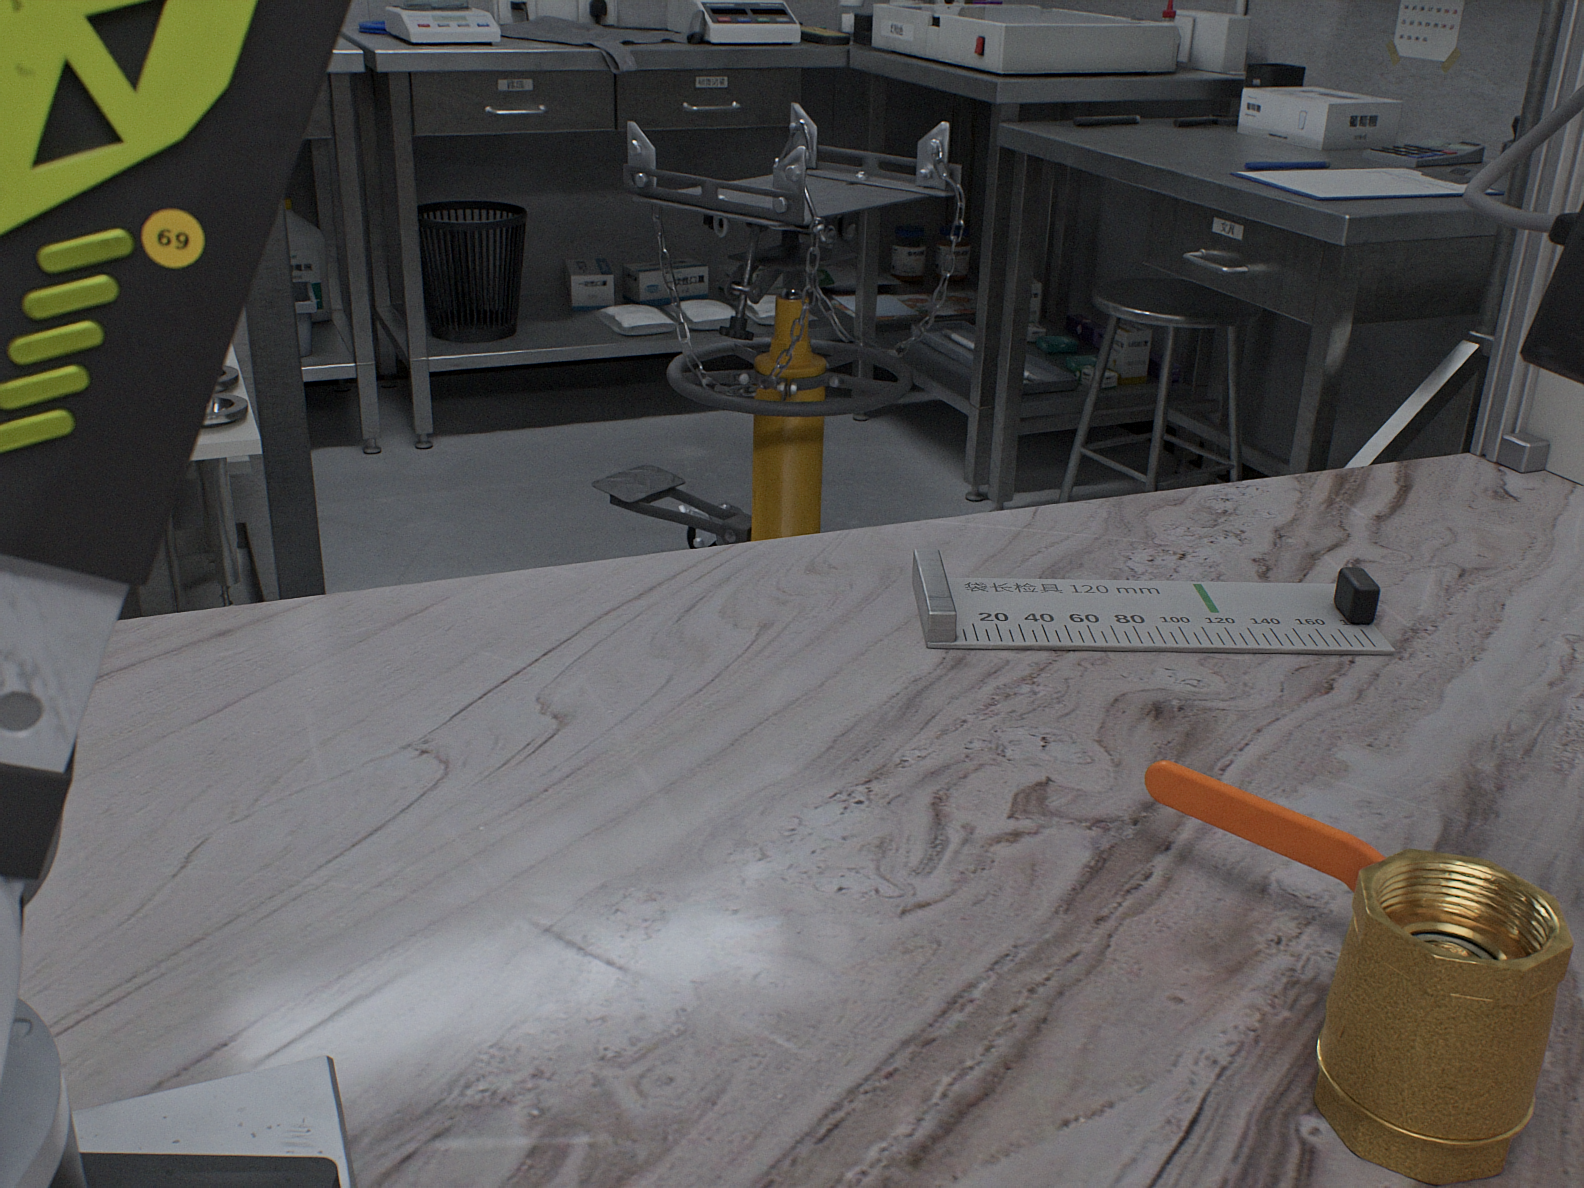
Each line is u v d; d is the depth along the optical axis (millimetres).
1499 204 383
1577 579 744
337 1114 372
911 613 687
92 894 479
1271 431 3200
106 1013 429
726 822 527
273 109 192
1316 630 674
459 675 620
